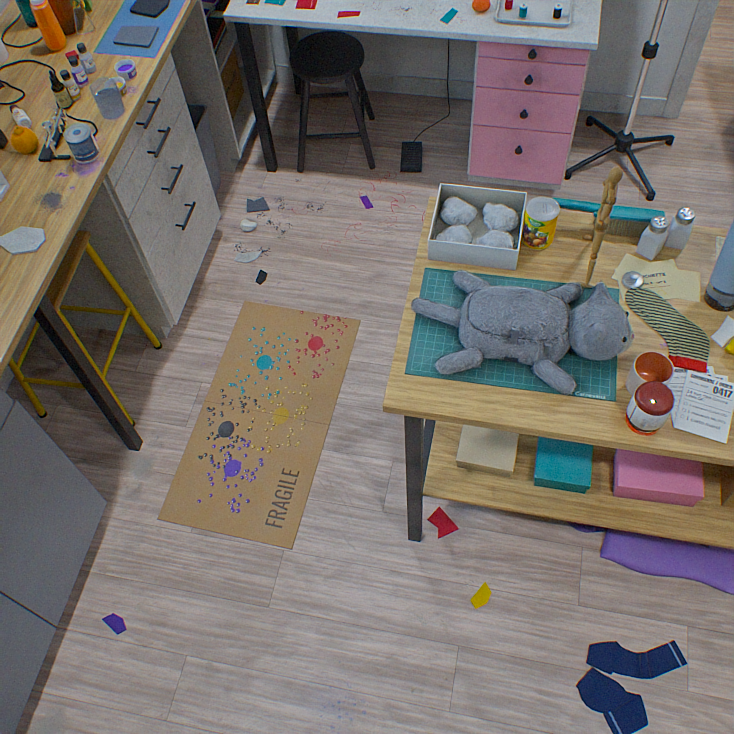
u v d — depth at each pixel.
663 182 3.160
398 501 2.511
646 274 1.802
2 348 1.805
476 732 2.144
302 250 3.086
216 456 2.629
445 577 2.373
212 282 3.029
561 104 2.748
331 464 2.593
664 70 3.183
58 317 2.049
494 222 1.862
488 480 2.188
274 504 2.526
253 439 2.655
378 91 3.554
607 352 1.618
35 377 2.846
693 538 2.067
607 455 2.206
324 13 2.645
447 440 2.260
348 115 3.481
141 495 2.575
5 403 1.881
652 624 2.266
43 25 2.304
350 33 3.341
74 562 2.329
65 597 2.306
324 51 3.020
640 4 2.971
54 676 2.289
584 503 2.136
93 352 2.889
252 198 3.250
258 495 2.546
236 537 2.480
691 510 2.108
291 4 2.682
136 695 2.248
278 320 2.910
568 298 1.745
